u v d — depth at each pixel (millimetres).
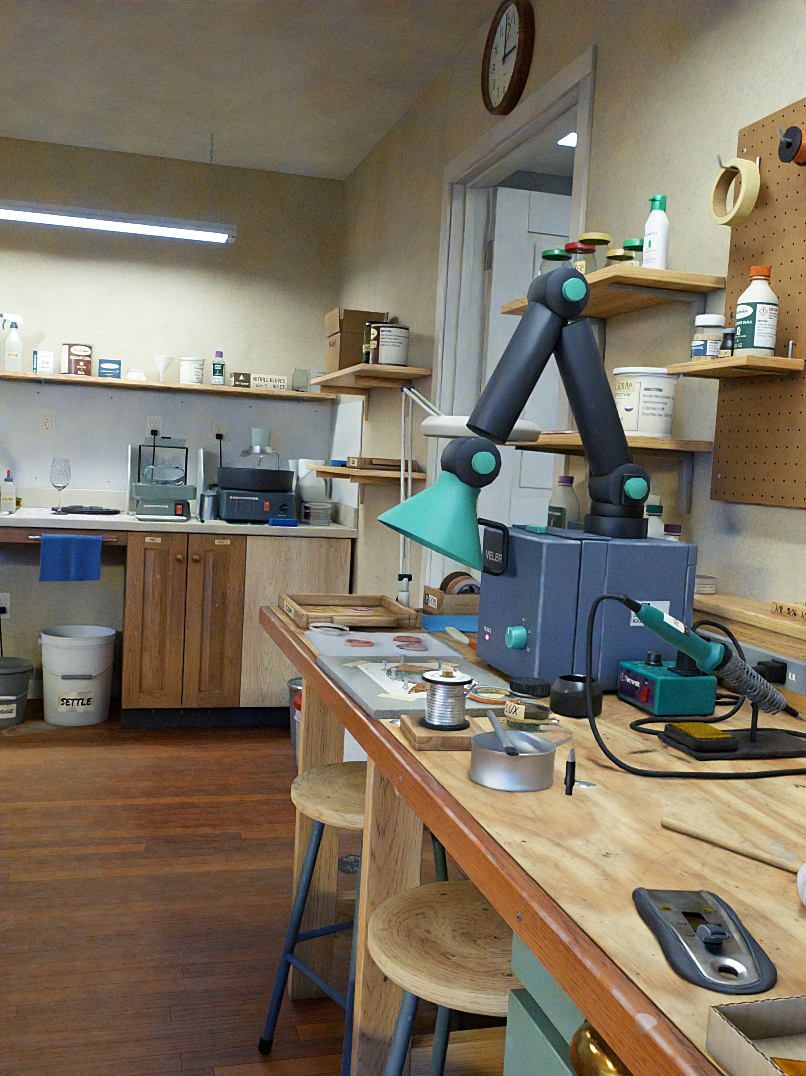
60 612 4595
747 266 1645
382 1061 1622
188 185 4572
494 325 3226
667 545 1447
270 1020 1964
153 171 4526
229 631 4182
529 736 1074
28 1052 1931
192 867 2834
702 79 1839
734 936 689
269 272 4703
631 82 2096
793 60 1589
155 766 3714
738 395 1659
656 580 1447
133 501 4614
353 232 4534
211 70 3461
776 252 1574
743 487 1638
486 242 3243
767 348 1501
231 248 4648
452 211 3205
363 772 1983
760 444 1598
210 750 3950
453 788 999
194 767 3728
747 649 1460
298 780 1912
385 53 3235
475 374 3276
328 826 2156
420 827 1602
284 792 3508
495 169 2980
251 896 2670
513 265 3224
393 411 3794
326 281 4778
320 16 2988
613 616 1434
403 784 1073
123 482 4608
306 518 4463
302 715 2136
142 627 4092
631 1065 601
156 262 4566
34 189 4402
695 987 634
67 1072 1876
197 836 3064
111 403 4563
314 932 1981
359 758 3410
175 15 3035
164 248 4569
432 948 1279
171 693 4142
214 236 4148
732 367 1512
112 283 4524
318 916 2169
